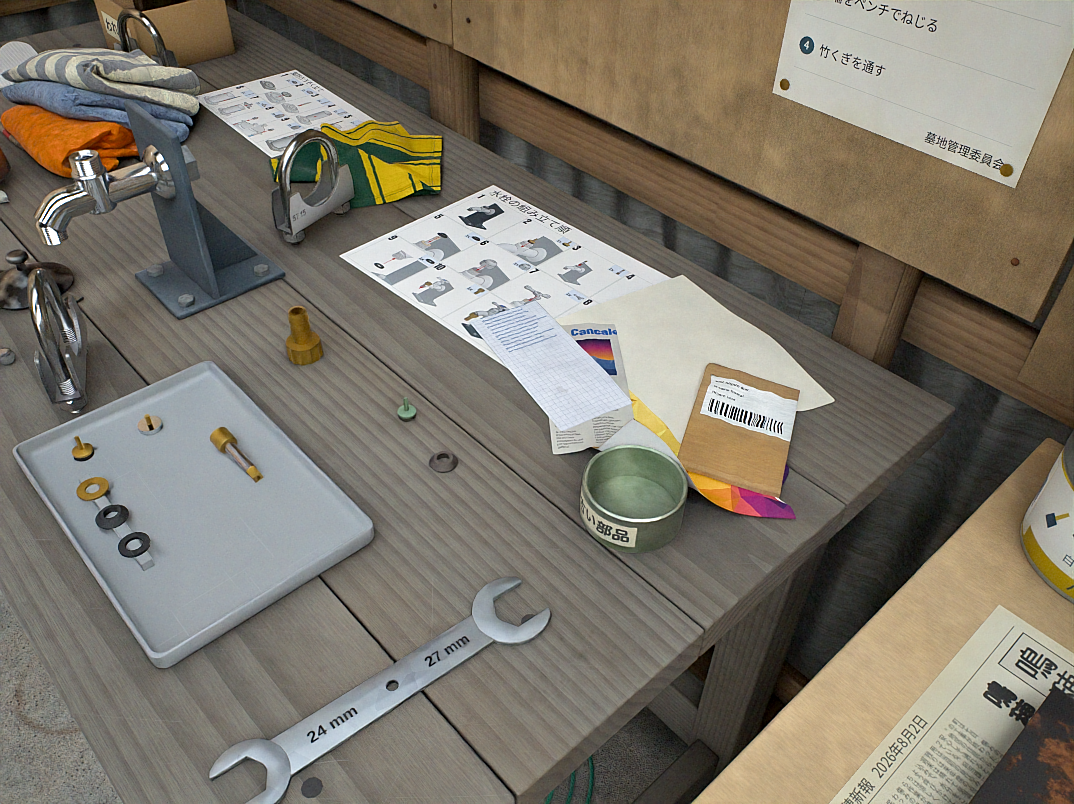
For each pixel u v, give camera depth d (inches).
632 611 23.23
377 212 37.68
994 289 26.75
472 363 30.50
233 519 24.96
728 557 24.62
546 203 38.60
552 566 24.23
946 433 34.87
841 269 33.33
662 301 33.38
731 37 29.65
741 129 30.99
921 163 26.69
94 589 23.30
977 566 23.61
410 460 27.04
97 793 50.75
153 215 37.04
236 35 51.93
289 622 22.71
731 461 26.95
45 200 28.26
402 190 38.40
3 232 35.79
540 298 33.36
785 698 48.27
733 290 34.11
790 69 28.50
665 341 31.59
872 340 31.39
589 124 39.97
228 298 32.74
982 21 23.65
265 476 26.19
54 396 27.40
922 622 22.27
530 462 27.10
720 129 31.66
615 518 23.84
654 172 38.22
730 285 34.36
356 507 24.78
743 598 23.74
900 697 20.73
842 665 21.31
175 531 24.59
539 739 20.57
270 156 41.06
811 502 26.20
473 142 42.67
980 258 26.64
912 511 37.86
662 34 31.70
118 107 39.87
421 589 23.57
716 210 36.58
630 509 25.61
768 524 25.53
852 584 42.06
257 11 60.83
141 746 20.21
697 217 37.53
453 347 31.11
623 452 25.89
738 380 29.54
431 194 38.91
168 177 29.77
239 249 33.94
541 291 33.70
